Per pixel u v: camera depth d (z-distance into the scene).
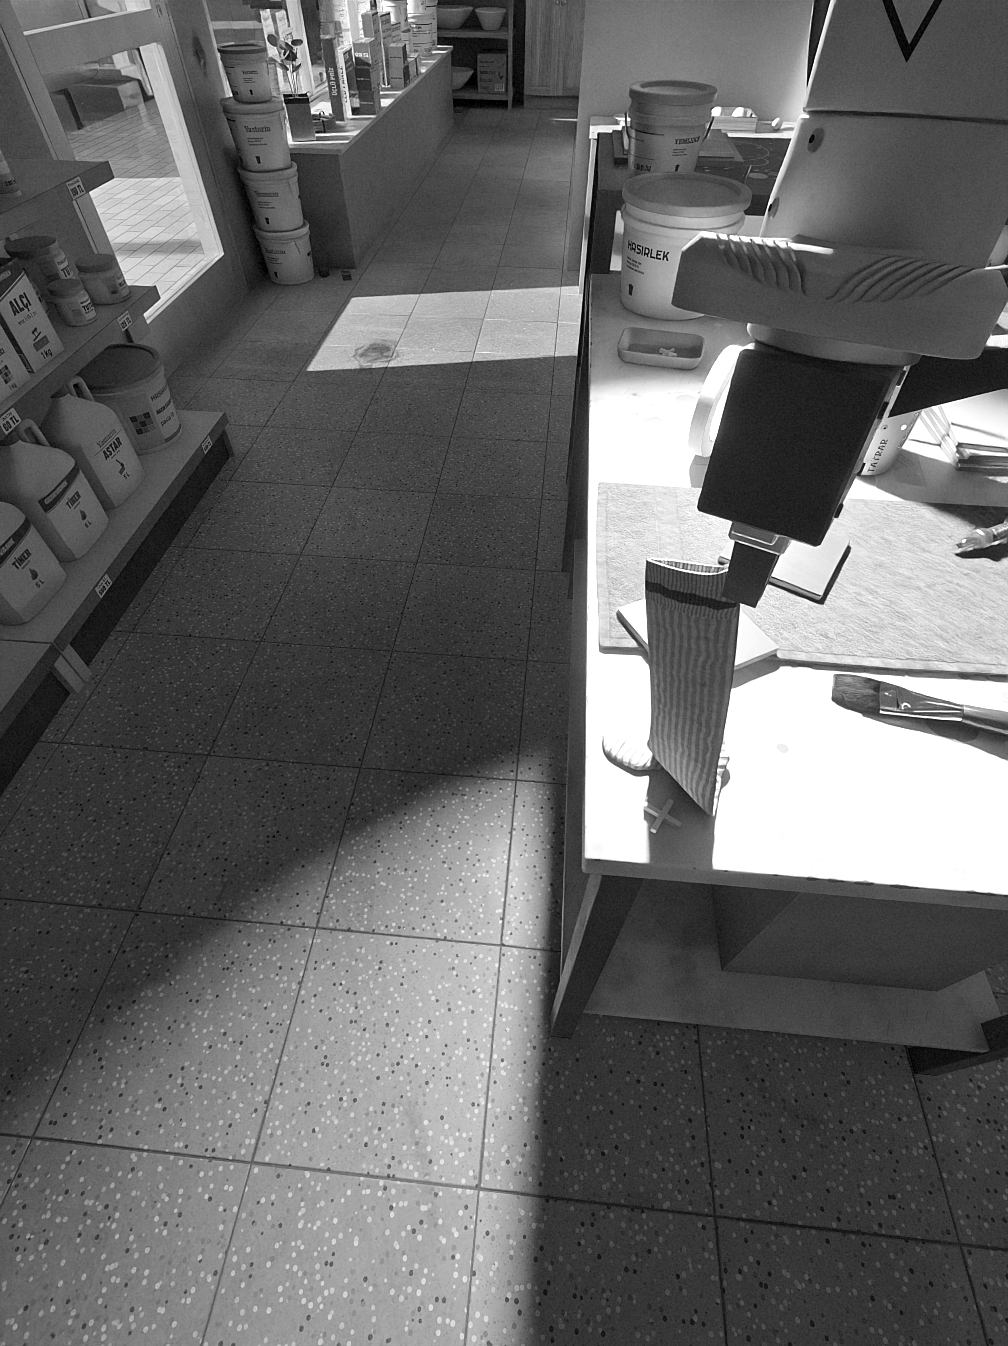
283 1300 0.821
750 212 1.080
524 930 1.122
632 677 0.528
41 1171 0.902
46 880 1.173
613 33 2.545
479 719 1.415
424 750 1.361
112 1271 0.837
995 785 0.464
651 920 0.939
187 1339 0.798
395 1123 0.942
